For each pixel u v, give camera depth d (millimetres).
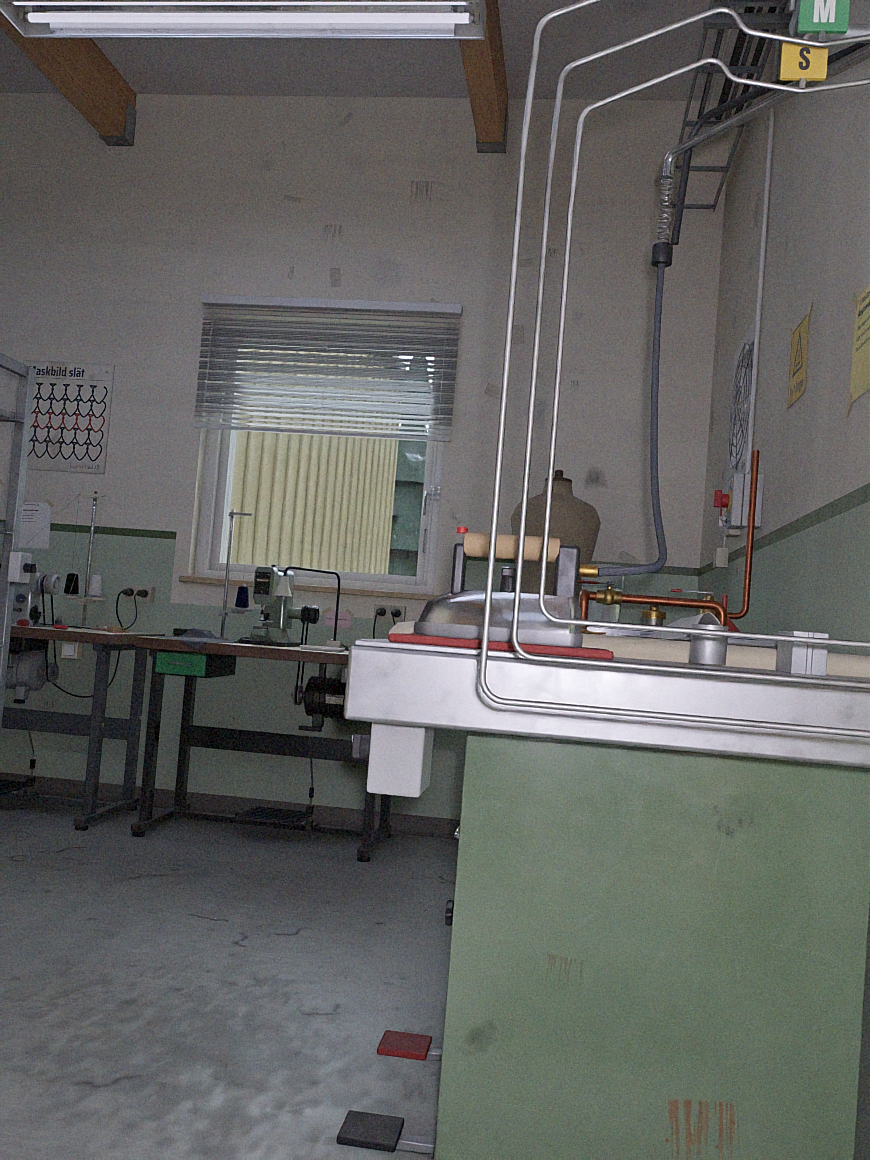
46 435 4650
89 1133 1720
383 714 1160
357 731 4405
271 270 4560
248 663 4481
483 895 1393
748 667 1359
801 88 1020
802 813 1346
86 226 4683
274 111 4596
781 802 1350
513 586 1267
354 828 4148
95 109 4356
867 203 2022
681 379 4307
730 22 2956
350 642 4429
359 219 4520
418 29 3270
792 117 2900
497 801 1397
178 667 3905
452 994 1391
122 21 3356
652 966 1360
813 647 1206
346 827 4155
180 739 4327
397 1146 1595
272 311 4507
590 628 2401
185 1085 1919
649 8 3748
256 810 4121
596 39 3969
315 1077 1995
